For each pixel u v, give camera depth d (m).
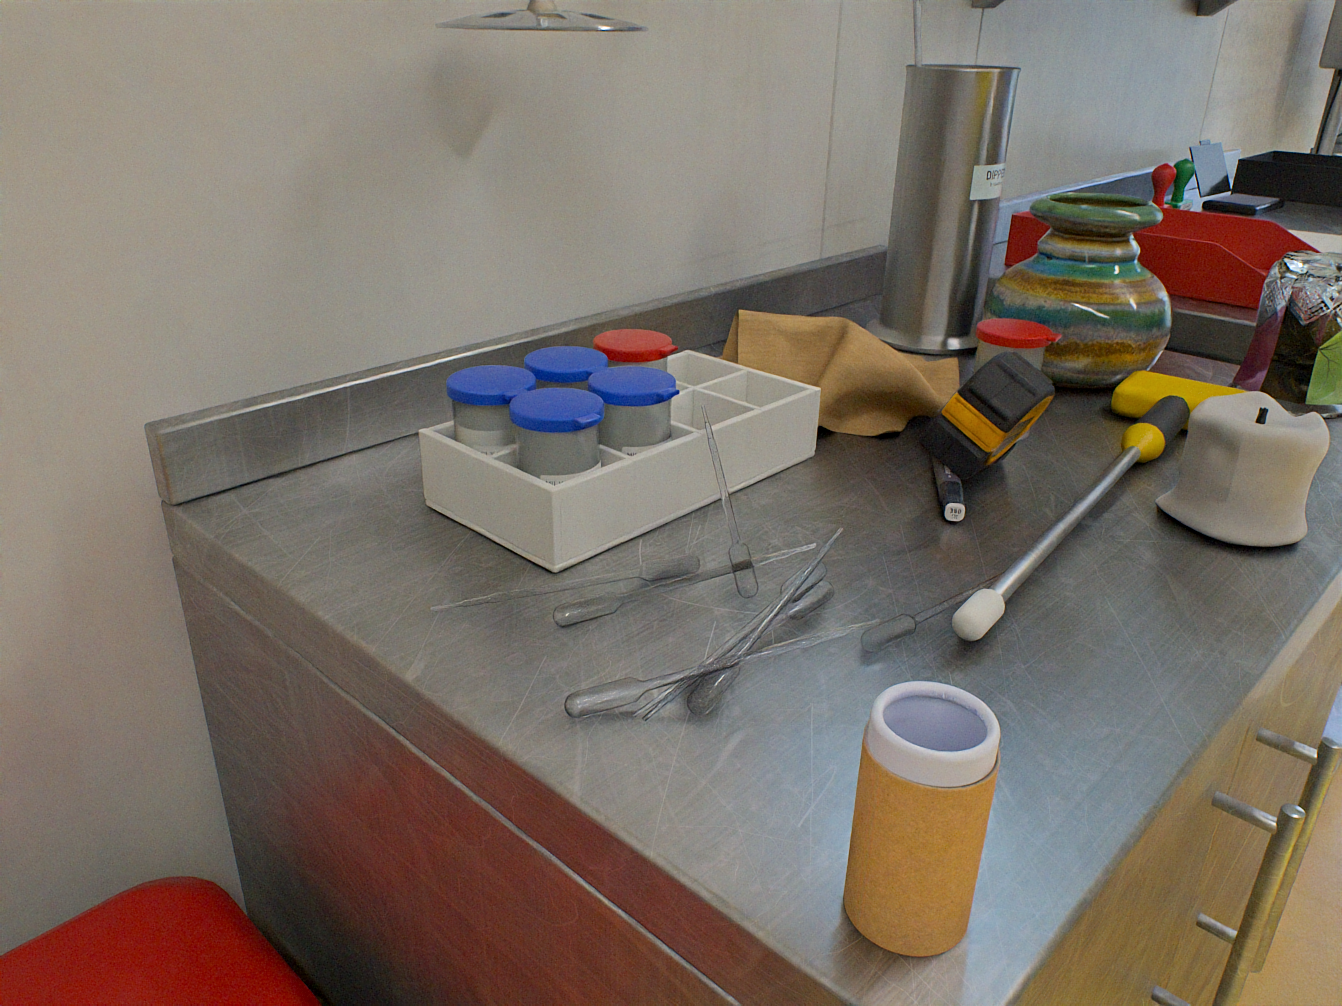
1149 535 0.612
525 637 0.501
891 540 0.600
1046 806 0.399
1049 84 1.435
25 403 0.617
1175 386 0.783
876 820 0.321
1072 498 0.658
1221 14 1.823
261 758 0.647
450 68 0.754
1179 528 0.621
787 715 0.448
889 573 0.565
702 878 0.363
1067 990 0.452
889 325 0.963
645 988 0.402
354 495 0.644
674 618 0.519
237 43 0.642
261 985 0.604
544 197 0.853
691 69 0.930
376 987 0.625
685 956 0.375
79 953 0.619
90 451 0.652
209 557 0.603
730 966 0.357
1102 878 0.366
